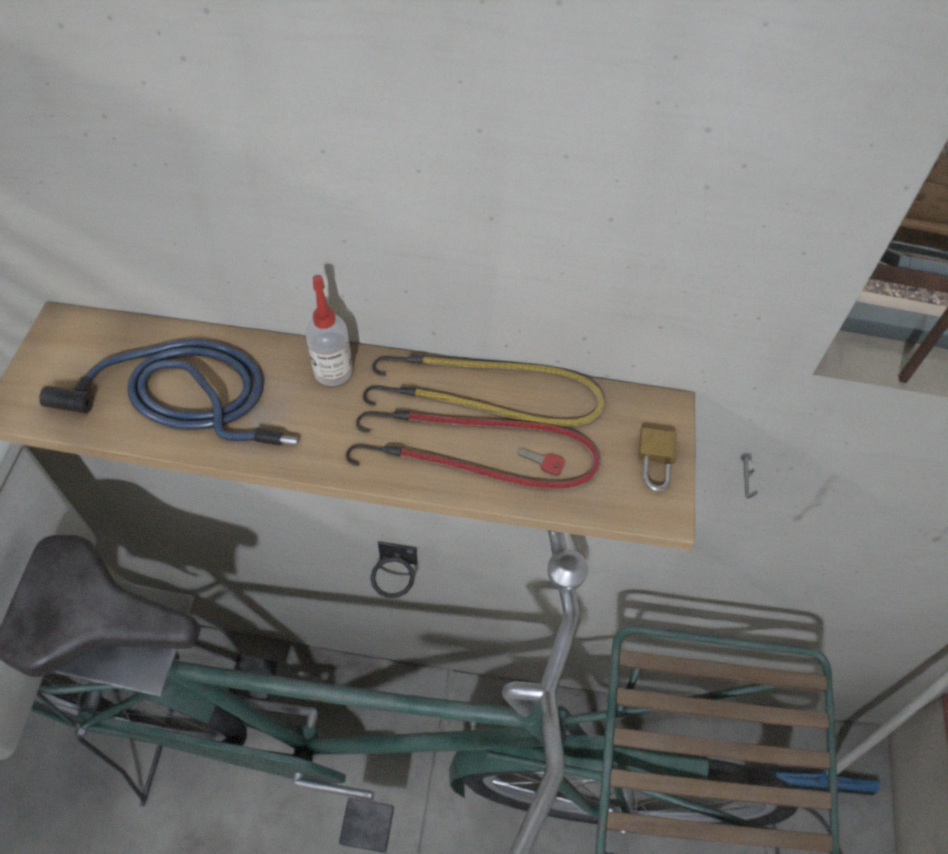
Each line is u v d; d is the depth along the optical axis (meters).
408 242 0.807
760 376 0.898
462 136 0.691
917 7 0.529
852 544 1.184
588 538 1.283
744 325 0.835
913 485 1.032
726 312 0.823
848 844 1.763
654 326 0.857
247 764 1.550
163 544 1.580
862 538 1.166
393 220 0.785
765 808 1.451
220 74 0.666
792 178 0.674
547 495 0.847
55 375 0.900
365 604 1.677
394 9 0.598
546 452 0.877
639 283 0.808
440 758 1.846
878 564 1.226
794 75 0.594
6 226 0.860
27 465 1.073
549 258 0.798
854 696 1.769
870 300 0.955
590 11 0.578
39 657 0.962
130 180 0.782
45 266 0.911
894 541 1.160
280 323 0.943
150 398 0.878
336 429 0.879
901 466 1.000
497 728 1.242
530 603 1.541
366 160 0.727
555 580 1.019
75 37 0.645
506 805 1.687
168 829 1.710
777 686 1.193
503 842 1.746
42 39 0.649
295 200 0.779
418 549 1.408
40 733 1.804
